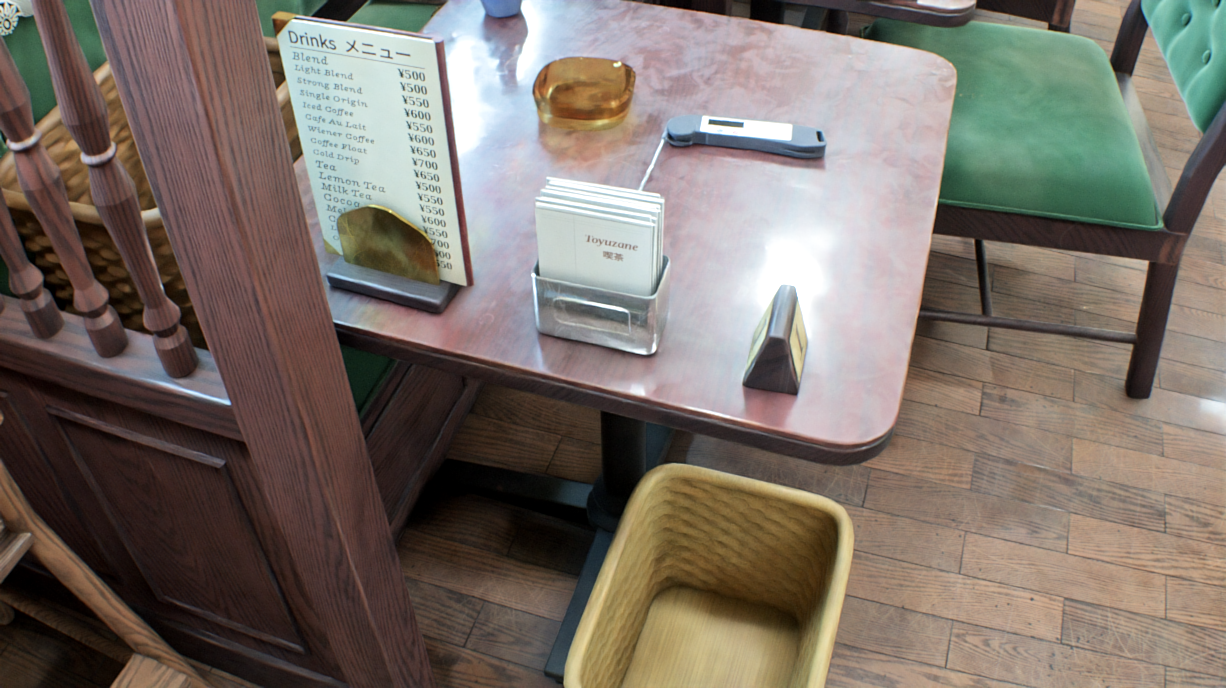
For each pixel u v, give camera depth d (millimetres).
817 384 804
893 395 794
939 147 1024
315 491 868
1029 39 1644
